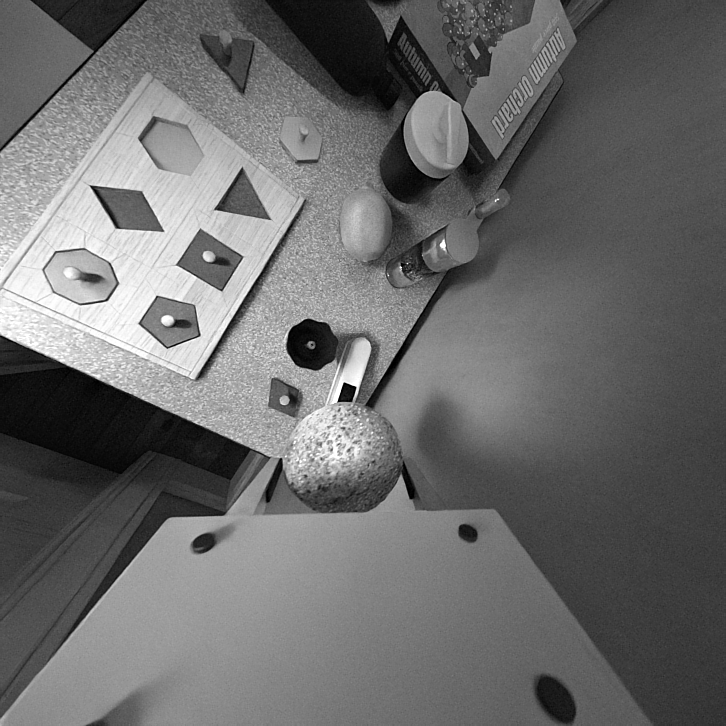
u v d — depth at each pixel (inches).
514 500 8.16
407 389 16.52
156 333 12.42
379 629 2.34
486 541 3.32
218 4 12.48
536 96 17.81
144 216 12.05
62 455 32.42
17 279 10.54
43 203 10.92
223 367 14.07
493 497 8.71
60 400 32.45
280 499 22.86
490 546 3.26
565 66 26.51
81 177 10.97
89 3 30.07
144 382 12.82
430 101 13.13
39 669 13.48
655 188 10.35
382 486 5.91
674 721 4.38
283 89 13.86
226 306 13.44
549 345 10.22
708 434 5.81
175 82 12.16
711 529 5.12
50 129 10.79
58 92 10.80
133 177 11.57
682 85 12.28
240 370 14.41
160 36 11.80
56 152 10.92
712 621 4.60
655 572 5.35
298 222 14.80
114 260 11.61
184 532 3.17
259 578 2.71
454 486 10.09
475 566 2.99
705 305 7.10
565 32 18.24
